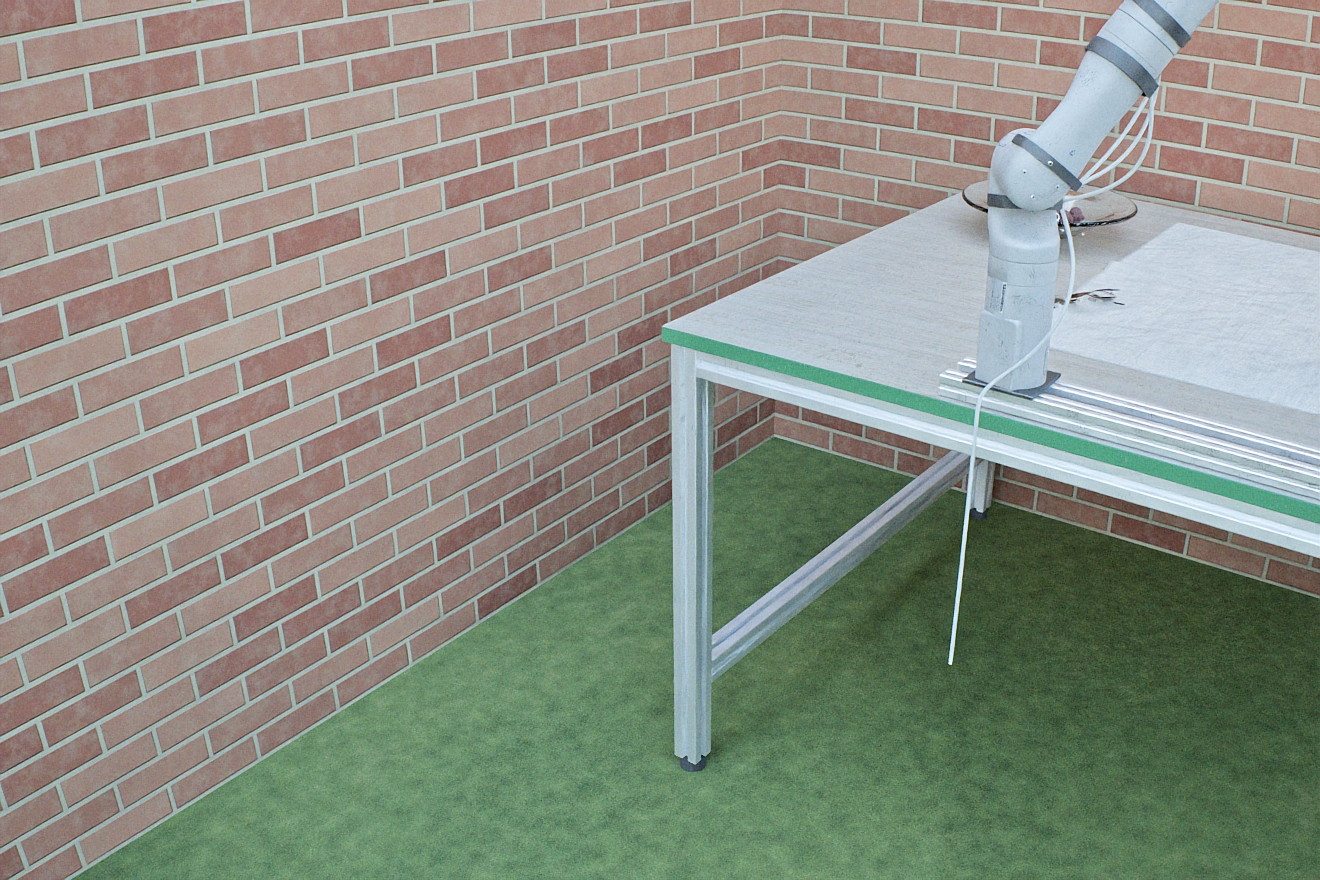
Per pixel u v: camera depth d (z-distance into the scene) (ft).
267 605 7.604
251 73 6.573
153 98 6.136
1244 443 5.139
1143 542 10.123
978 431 5.721
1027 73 9.374
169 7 6.061
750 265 11.029
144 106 6.106
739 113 10.331
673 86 9.545
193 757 7.385
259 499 7.364
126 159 6.105
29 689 6.350
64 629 6.458
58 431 6.172
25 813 6.474
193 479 6.942
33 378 5.985
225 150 6.574
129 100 6.028
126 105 6.022
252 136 6.690
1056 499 10.492
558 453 9.543
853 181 10.633
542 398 9.237
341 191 7.291
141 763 7.071
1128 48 4.881
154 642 6.970
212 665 7.355
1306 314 6.796
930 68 9.845
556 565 9.862
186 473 6.894
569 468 9.695
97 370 6.278
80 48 5.730
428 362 8.222
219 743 7.530
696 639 7.334
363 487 8.026
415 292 7.975
